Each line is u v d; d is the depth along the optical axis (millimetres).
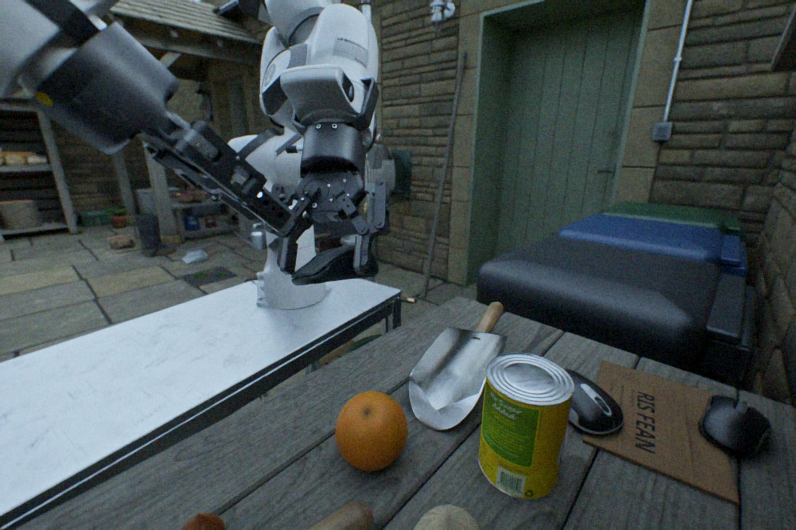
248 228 4407
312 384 464
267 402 431
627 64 2382
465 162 2820
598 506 310
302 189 405
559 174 2822
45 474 413
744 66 1701
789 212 1285
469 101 2685
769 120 1689
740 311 687
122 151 5098
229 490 321
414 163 3173
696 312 646
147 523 292
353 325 809
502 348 475
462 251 3023
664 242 1117
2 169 4111
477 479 334
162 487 323
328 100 377
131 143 5538
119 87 220
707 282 793
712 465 347
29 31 188
